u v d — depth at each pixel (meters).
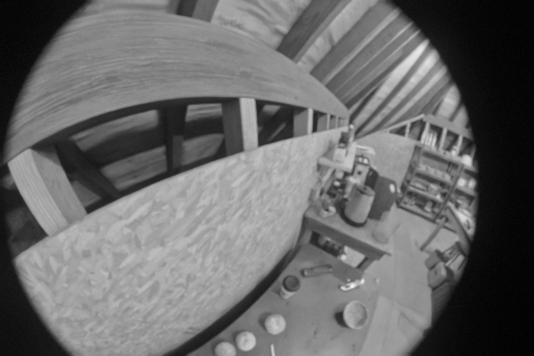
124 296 0.159
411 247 0.842
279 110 0.858
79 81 0.060
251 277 0.562
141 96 0.123
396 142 1.435
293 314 0.422
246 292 0.617
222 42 0.156
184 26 0.107
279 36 0.298
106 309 0.129
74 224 0.094
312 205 0.837
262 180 0.345
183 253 0.239
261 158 0.313
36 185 0.051
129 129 0.359
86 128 0.114
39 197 0.056
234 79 0.203
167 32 0.099
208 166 0.221
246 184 0.305
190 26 0.112
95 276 0.117
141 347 0.205
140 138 0.435
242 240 0.376
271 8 0.183
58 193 0.087
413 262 0.679
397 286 0.597
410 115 1.018
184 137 0.619
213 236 0.285
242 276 0.482
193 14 0.118
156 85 0.130
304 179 0.592
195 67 0.152
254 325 0.406
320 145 0.644
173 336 0.308
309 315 0.399
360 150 1.136
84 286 0.100
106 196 0.436
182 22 0.102
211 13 0.128
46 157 0.068
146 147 0.502
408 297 0.433
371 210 0.612
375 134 1.731
